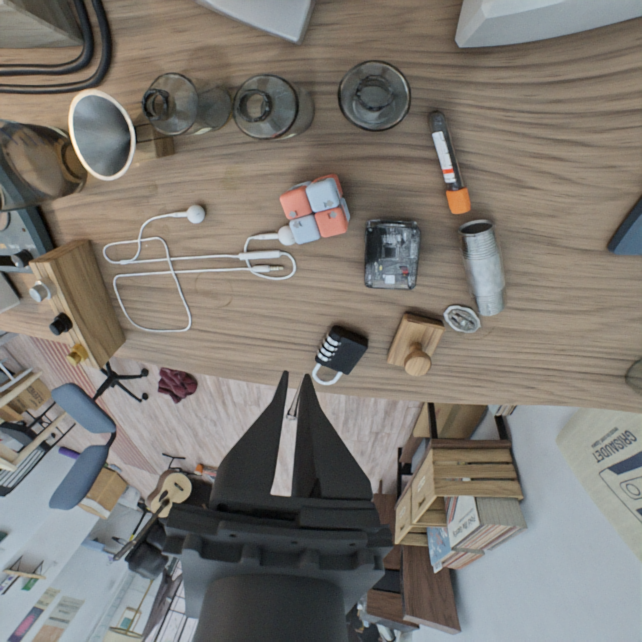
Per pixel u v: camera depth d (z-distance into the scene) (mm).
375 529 90
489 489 918
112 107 173
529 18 125
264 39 177
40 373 2440
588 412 661
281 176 237
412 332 277
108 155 200
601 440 612
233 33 177
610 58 151
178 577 3902
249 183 245
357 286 280
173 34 183
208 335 352
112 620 5152
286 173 235
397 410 1674
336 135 211
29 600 3047
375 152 213
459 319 270
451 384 325
